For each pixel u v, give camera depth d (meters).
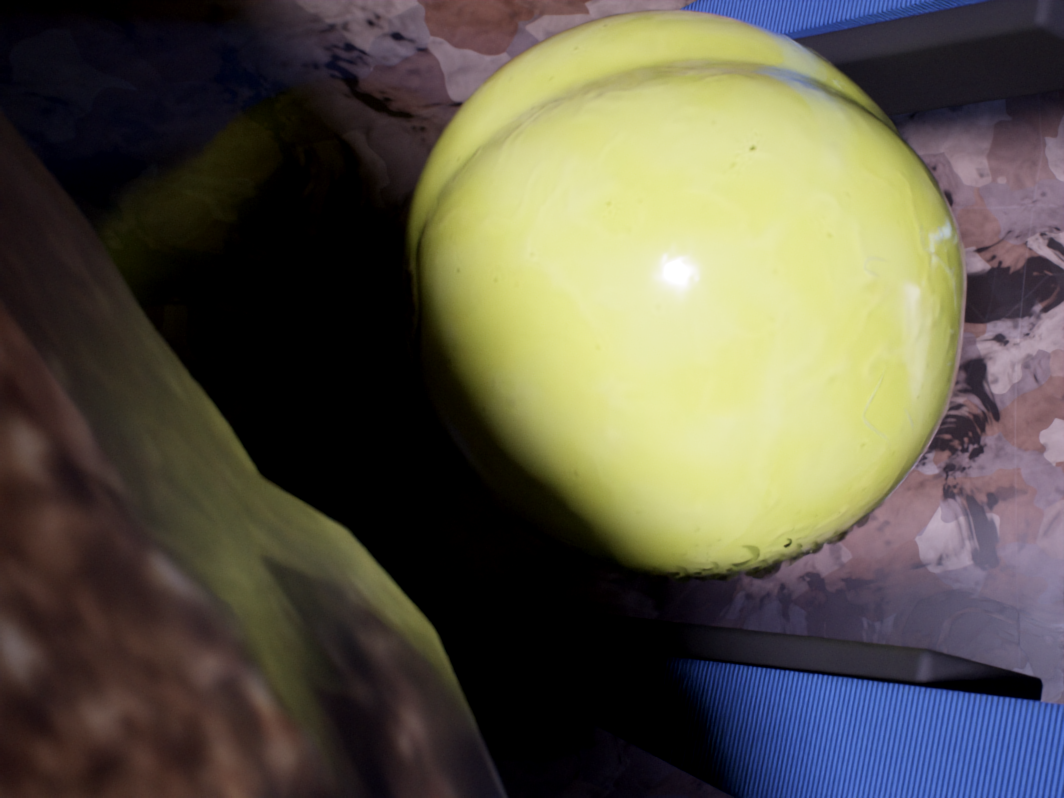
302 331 0.134
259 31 0.133
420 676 0.065
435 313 0.124
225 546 0.059
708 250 0.117
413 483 0.139
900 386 0.123
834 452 0.122
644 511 0.122
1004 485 0.178
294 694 0.057
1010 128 0.180
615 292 0.117
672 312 0.117
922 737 0.115
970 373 0.175
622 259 0.117
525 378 0.120
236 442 0.073
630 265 0.117
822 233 0.119
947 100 0.139
